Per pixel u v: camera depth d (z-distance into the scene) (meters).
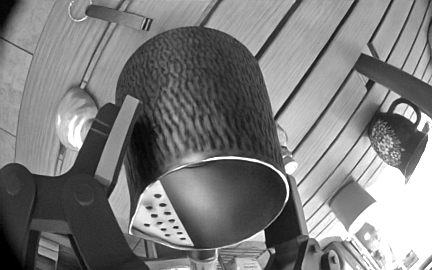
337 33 0.247
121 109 0.068
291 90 0.266
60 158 0.905
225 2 0.188
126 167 0.084
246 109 0.086
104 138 0.062
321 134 0.329
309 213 0.457
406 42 0.306
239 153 0.068
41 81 0.157
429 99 0.189
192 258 0.101
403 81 0.228
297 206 0.100
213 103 0.081
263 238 0.439
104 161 0.053
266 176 0.122
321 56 0.258
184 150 0.067
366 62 0.289
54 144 0.192
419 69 0.371
